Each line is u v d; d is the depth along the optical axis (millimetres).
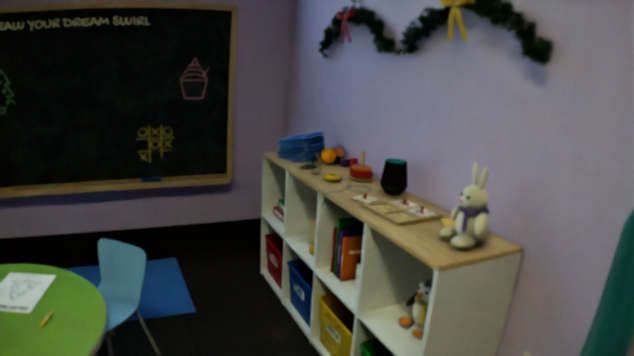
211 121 2889
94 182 2634
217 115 2896
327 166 2227
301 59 2848
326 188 1826
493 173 1415
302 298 2110
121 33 2475
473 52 1451
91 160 2602
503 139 1363
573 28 1066
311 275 2342
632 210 917
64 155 2512
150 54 2594
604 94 1004
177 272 2635
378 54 2008
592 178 1063
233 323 2167
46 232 2589
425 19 1564
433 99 1676
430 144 1714
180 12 2600
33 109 2346
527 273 1292
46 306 1234
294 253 2292
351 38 2228
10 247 2482
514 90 1301
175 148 2831
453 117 1579
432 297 1173
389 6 1892
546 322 1217
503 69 1334
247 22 2828
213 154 2956
